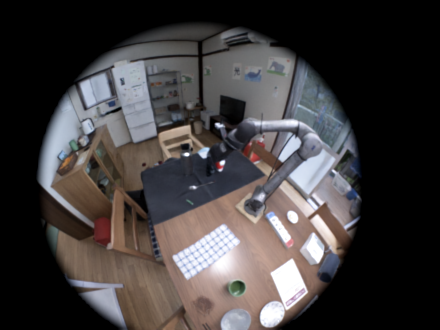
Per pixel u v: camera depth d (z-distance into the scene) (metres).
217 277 0.420
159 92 2.487
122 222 0.539
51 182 0.550
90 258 0.938
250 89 1.594
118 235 0.458
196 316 0.307
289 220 0.570
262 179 0.787
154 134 2.629
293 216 0.580
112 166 1.468
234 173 0.828
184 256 0.482
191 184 0.767
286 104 1.186
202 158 0.946
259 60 1.118
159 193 0.723
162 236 0.547
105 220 1.003
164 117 3.054
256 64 1.205
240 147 0.418
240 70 1.522
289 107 1.207
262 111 1.623
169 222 0.598
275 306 0.292
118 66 1.288
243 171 0.841
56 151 0.645
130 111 1.990
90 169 1.046
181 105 3.014
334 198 1.404
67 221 0.797
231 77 1.790
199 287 0.393
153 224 0.588
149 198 0.698
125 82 1.530
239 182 0.771
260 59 1.094
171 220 0.606
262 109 1.603
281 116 1.359
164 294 0.814
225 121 2.194
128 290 0.793
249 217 0.594
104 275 0.847
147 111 2.173
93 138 0.997
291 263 0.414
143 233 1.225
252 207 0.545
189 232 0.563
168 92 2.588
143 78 1.642
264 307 0.294
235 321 0.276
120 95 1.633
